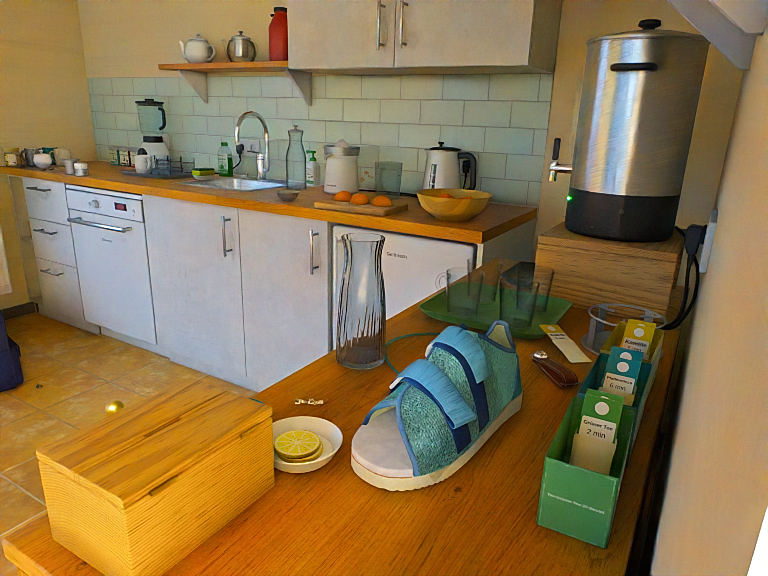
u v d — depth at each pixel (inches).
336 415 28.78
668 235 45.76
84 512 18.10
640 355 29.00
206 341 99.78
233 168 115.98
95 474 17.70
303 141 106.42
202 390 23.21
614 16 74.95
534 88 82.33
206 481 19.59
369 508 22.05
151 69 123.15
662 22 72.34
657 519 25.85
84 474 17.68
